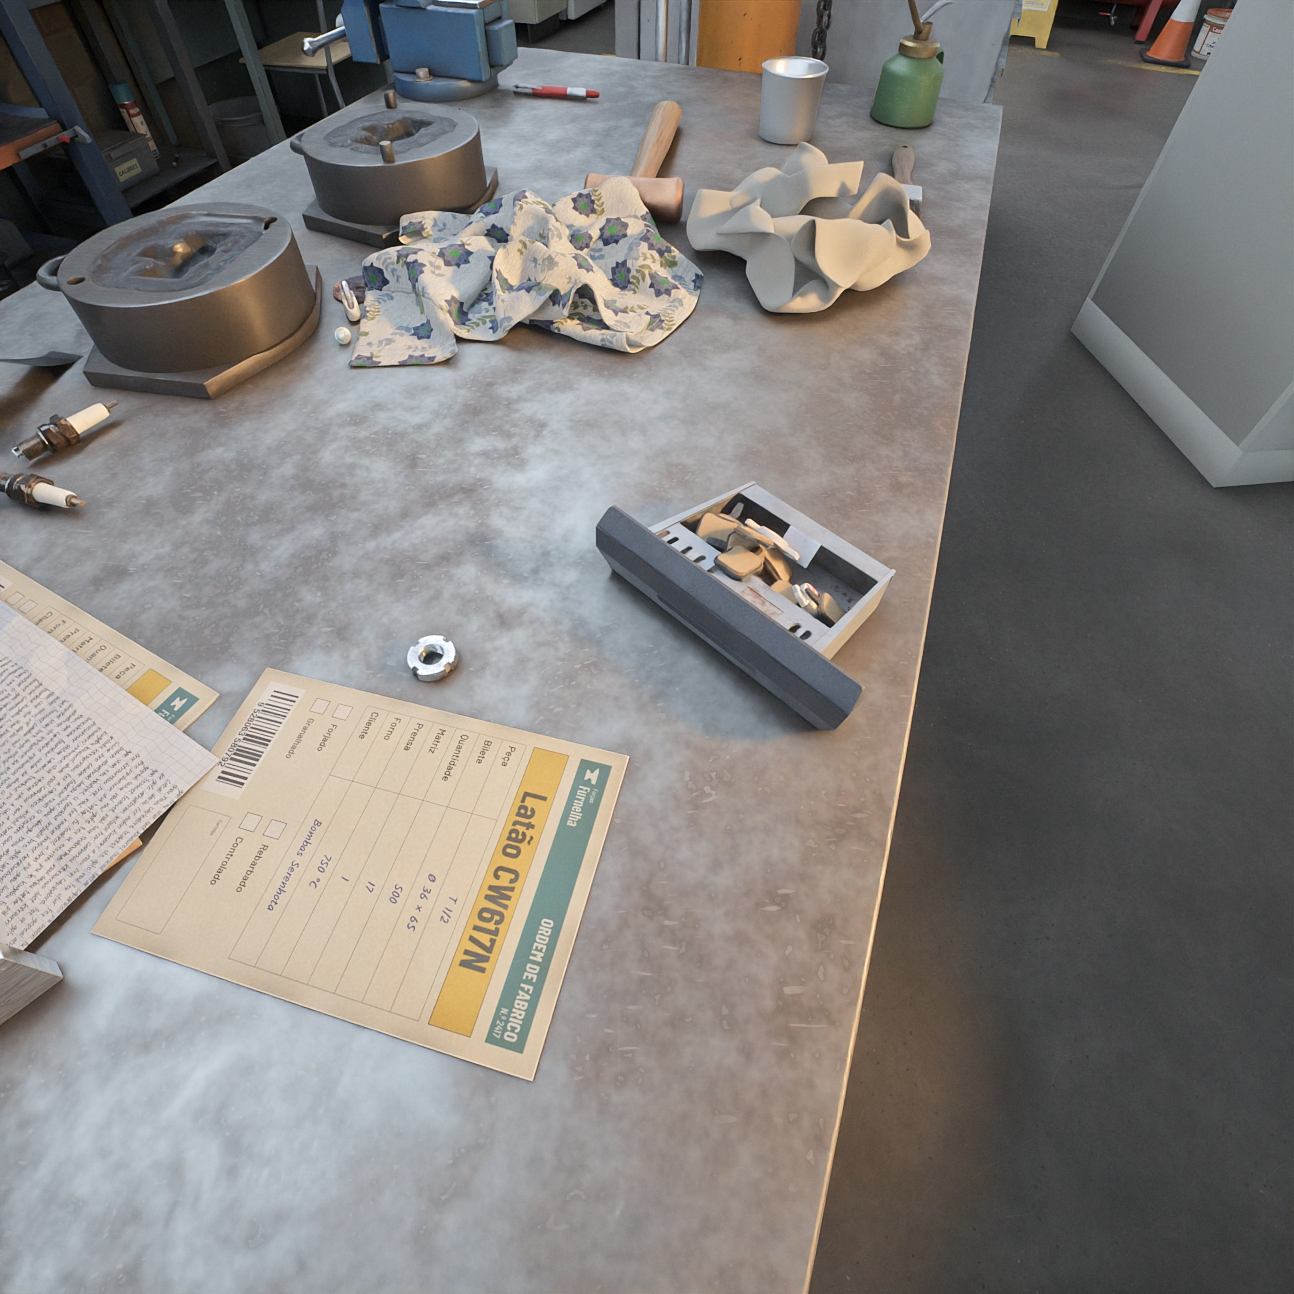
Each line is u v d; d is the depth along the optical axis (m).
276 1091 0.273
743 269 0.668
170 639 0.405
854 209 0.625
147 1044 0.282
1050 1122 0.983
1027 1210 0.923
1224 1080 1.010
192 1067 0.277
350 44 0.967
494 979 0.297
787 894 0.320
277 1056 0.280
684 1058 0.280
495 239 0.660
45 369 0.572
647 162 0.753
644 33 1.448
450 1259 0.242
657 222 0.729
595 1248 0.244
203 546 0.450
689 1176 0.257
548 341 0.591
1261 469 1.759
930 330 0.605
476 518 0.464
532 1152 0.262
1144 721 1.377
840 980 0.298
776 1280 0.239
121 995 0.292
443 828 0.336
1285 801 1.274
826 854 0.331
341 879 0.321
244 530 0.458
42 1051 0.279
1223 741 1.350
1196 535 1.688
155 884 0.319
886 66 0.877
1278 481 1.805
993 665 1.458
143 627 0.410
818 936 0.309
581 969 0.301
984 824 1.252
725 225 0.642
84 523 0.463
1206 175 1.706
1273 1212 0.916
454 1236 0.246
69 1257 0.241
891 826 0.339
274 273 0.541
